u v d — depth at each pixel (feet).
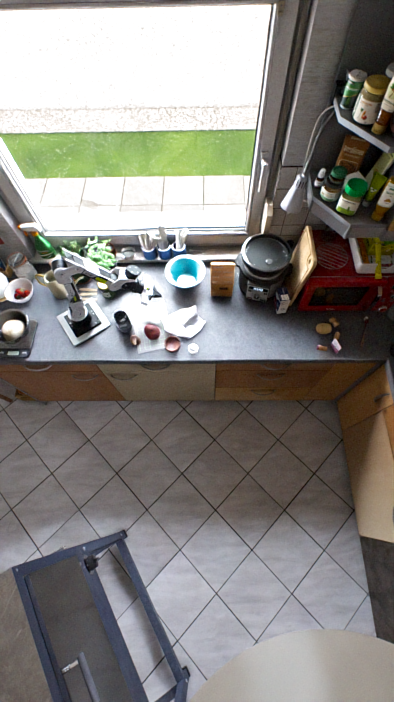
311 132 3.956
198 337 5.438
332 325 5.488
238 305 5.679
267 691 0.861
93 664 3.241
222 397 7.319
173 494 7.054
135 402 7.905
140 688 3.957
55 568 3.519
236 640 6.025
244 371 5.844
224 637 6.046
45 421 7.752
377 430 5.663
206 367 5.685
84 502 7.020
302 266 4.997
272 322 5.531
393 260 4.939
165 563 6.538
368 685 0.846
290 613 6.176
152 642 6.034
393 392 5.051
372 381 5.830
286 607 6.215
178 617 6.180
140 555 6.602
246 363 5.352
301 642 0.948
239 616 6.170
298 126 3.893
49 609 3.055
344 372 5.892
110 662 3.548
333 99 3.444
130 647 6.010
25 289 5.833
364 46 3.148
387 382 5.338
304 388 6.727
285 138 4.178
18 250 5.826
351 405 6.702
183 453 7.400
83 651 3.201
